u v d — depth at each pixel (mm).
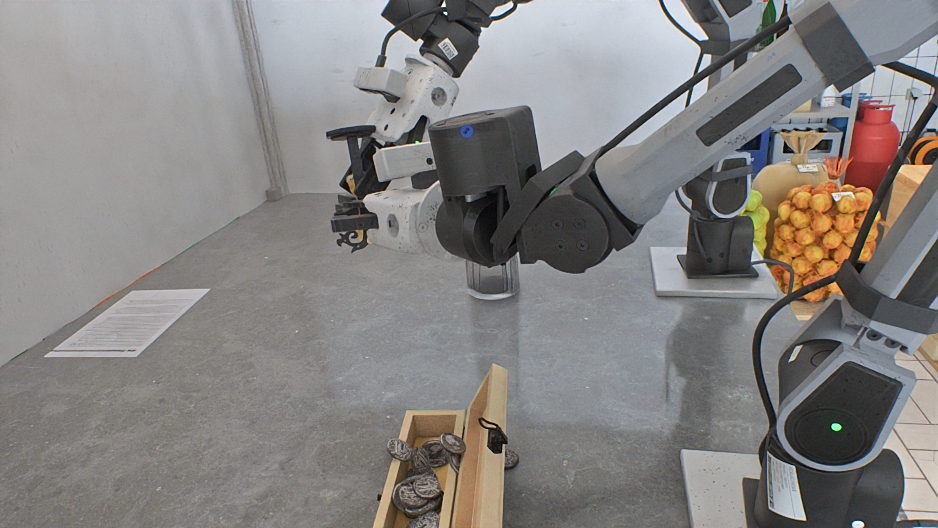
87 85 939
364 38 1295
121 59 1004
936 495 1565
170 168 1130
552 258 414
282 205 1402
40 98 858
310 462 580
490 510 399
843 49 299
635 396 634
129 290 1010
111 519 529
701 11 765
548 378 678
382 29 1281
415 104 657
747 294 806
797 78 316
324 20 1299
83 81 932
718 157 354
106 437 640
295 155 1453
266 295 946
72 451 622
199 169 1208
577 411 619
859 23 294
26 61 834
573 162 436
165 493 555
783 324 740
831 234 2134
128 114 1021
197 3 1189
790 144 2501
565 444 575
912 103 3912
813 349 408
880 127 3502
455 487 498
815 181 2455
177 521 522
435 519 470
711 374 658
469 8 676
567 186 406
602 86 1228
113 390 726
